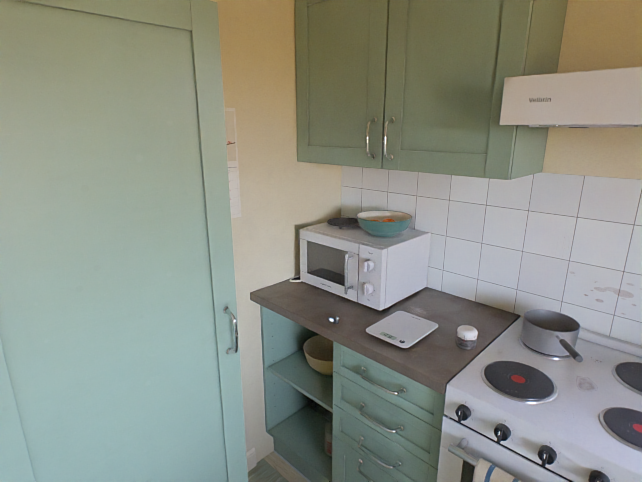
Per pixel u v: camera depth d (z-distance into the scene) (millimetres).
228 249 1075
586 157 1284
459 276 1671
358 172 1937
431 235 1725
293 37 1647
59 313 819
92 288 855
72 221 803
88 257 838
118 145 837
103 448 941
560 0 1189
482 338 1359
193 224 996
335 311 1558
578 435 930
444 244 1690
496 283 1565
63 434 870
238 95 1517
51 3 707
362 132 1510
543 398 1045
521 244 1470
